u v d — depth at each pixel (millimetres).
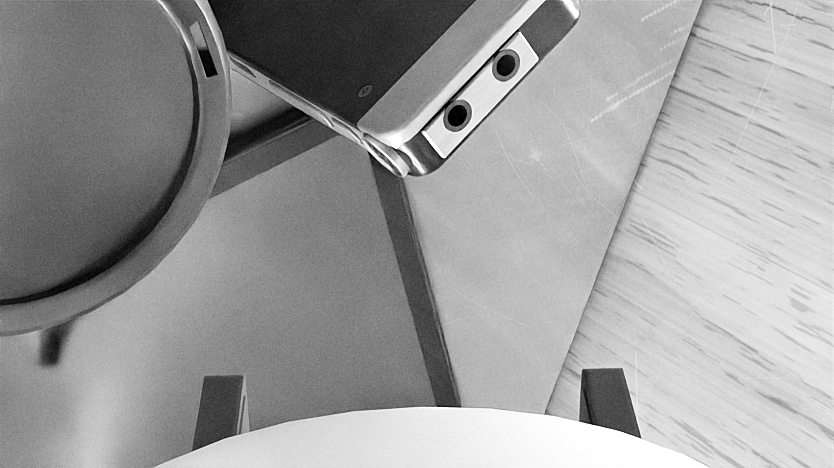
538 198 391
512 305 399
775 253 370
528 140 382
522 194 387
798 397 359
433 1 260
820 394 354
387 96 250
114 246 208
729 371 376
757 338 371
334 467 122
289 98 274
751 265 375
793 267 365
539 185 389
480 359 400
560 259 402
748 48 385
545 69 377
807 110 369
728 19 392
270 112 339
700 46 398
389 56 257
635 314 402
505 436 126
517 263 395
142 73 200
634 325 402
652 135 407
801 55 372
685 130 398
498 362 404
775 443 362
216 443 132
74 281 207
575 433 129
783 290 367
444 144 247
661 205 401
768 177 375
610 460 126
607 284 412
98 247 207
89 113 199
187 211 209
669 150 401
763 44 382
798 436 357
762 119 379
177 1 197
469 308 391
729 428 373
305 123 337
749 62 384
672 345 391
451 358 394
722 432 375
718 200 386
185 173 208
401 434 126
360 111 251
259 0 290
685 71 401
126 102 201
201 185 209
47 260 204
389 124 245
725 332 378
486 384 404
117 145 203
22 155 197
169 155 207
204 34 200
